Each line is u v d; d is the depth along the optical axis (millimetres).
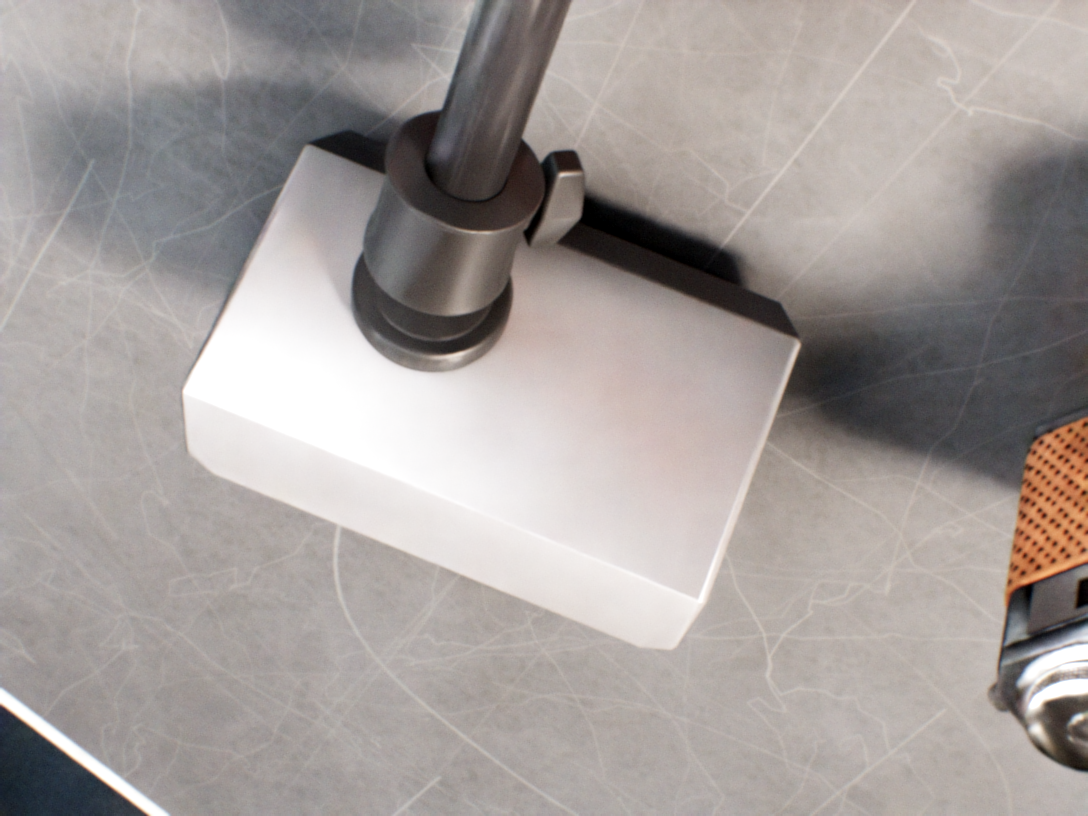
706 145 393
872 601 456
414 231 345
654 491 377
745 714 490
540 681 503
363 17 397
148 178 437
